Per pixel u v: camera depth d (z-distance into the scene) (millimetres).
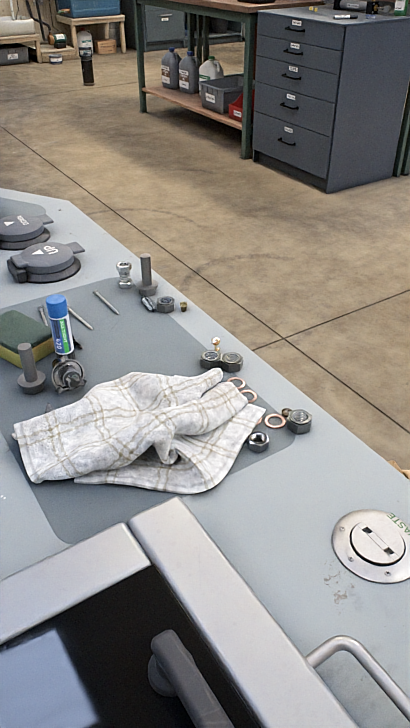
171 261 2815
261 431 696
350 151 3436
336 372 2108
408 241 2978
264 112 3718
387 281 2645
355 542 562
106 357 818
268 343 2257
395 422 1899
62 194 3530
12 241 1091
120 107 5228
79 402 688
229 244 2962
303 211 3299
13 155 4141
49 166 3946
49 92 5720
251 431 692
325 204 3380
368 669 428
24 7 7022
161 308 907
